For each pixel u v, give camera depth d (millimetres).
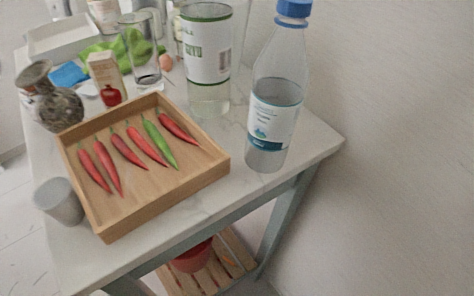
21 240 1267
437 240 331
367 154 379
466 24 185
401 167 335
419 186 322
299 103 257
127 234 302
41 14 1131
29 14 1096
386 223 409
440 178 289
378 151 358
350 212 479
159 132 370
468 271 302
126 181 337
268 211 800
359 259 518
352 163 416
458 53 205
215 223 428
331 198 510
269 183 348
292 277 885
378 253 459
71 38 639
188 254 974
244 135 396
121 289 379
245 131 401
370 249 474
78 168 351
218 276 932
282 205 595
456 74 217
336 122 402
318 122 419
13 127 1485
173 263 816
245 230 1077
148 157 361
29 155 378
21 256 1216
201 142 366
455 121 241
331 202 516
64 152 332
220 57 325
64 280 269
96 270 277
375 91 312
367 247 480
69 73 508
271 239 749
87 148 373
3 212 1365
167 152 350
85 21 678
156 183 335
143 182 336
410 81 264
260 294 1140
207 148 360
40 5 1096
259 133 293
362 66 309
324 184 508
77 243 294
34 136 404
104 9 564
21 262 1198
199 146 369
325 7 304
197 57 321
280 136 290
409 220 363
